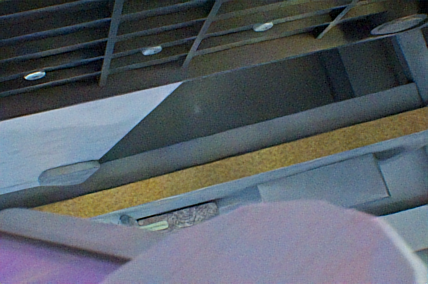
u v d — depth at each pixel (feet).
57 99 0.961
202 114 7.074
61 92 0.963
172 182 4.613
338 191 5.239
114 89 0.972
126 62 0.911
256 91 7.116
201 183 4.617
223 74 7.129
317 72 7.155
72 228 0.190
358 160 5.232
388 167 7.052
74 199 4.584
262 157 4.648
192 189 4.611
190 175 4.622
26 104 0.955
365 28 1.028
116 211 4.585
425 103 4.820
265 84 7.127
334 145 4.669
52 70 0.896
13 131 2.262
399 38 4.873
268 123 4.787
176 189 4.608
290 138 4.778
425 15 0.977
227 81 7.122
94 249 0.171
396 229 6.813
